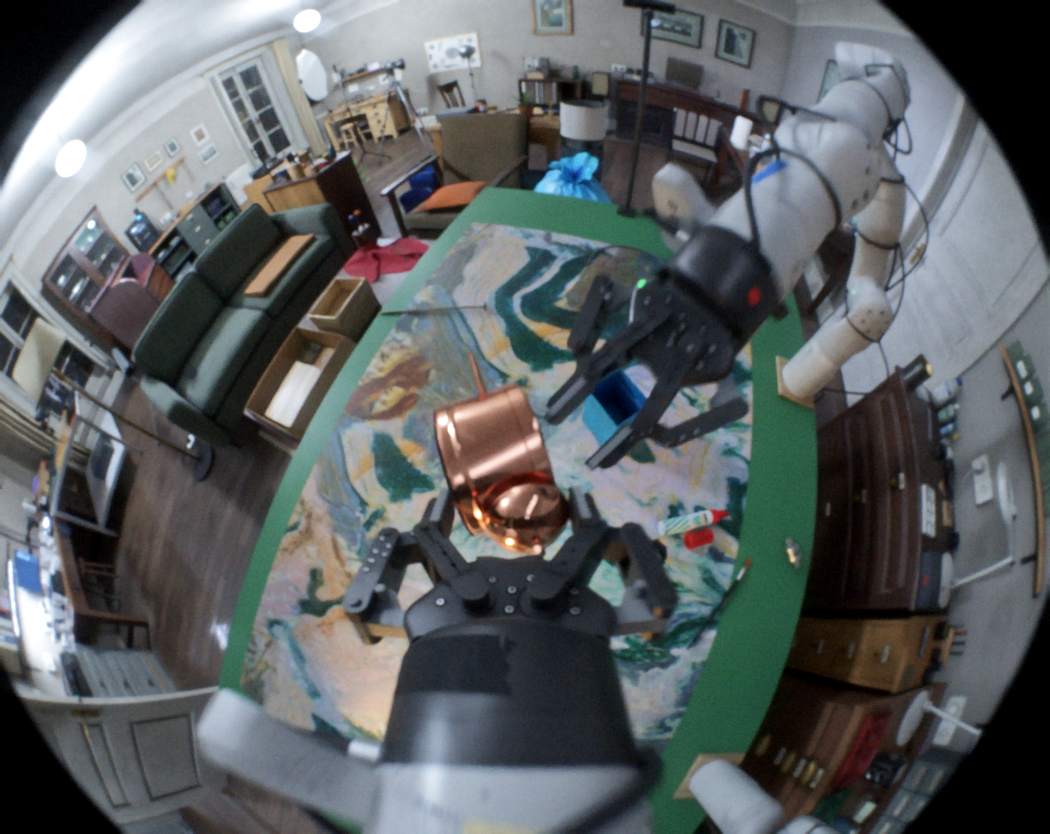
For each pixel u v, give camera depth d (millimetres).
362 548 532
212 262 1285
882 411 701
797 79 1031
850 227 938
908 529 455
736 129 1303
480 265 798
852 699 329
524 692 59
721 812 166
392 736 53
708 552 479
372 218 2051
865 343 351
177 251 2258
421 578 506
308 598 495
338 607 488
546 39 2057
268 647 449
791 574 434
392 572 154
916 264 205
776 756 394
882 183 144
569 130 1200
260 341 1472
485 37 2146
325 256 1721
